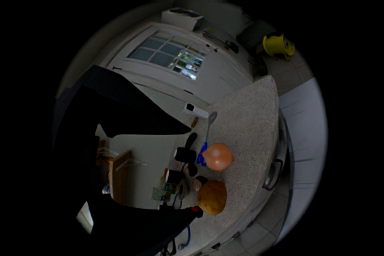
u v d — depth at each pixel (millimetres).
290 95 82
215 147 167
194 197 255
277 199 293
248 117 167
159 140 598
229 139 212
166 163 629
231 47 747
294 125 77
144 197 578
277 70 472
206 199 124
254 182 103
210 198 122
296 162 59
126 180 517
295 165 60
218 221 119
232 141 199
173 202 404
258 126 134
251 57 970
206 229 127
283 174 354
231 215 104
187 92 624
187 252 96
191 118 645
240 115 195
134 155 541
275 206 271
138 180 558
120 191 395
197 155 370
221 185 150
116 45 313
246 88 189
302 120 57
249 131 155
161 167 617
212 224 125
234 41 829
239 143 174
